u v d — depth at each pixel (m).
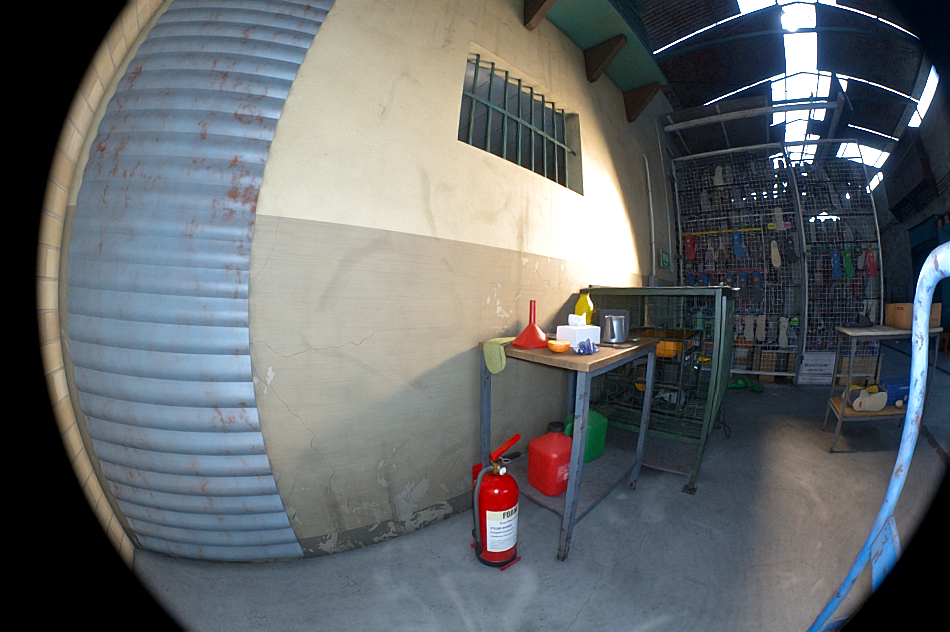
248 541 0.396
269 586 0.320
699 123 2.933
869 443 0.599
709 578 0.465
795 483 0.741
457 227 1.057
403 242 0.908
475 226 1.115
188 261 0.428
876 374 1.170
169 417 0.332
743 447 1.276
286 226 0.645
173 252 0.389
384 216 0.860
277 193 0.618
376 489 0.780
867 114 2.025
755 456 1.132
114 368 0.198
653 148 2.823
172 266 0.393
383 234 0.859
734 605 0.294
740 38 2.268
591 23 1.530
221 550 0.303
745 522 0.668
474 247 1.111
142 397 0.269
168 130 0.318
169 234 0.379
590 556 0.734
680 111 2.959
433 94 0.965
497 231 1.193
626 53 1.790
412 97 0.904
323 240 0.725
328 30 0.633
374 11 0.737
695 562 0.569
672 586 0.494
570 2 1.352
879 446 0.497
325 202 0.724
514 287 1.257
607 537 0.829
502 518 0.714
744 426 1.544
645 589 0.517
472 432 1.082
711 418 1.027
